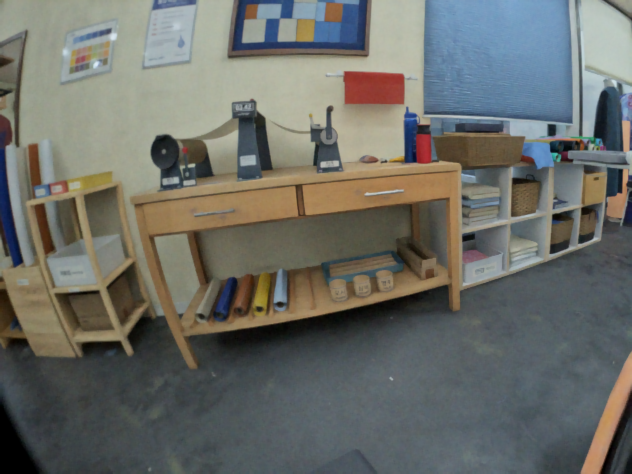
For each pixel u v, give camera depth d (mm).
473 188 1764
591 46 2630
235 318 950
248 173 914
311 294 1214
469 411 849
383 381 975
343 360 1067
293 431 662
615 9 2804
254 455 521
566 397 884
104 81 685
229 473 421
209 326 851
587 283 1766
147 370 640
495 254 1955
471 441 721
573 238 2343
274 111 1337
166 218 703
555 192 2468
